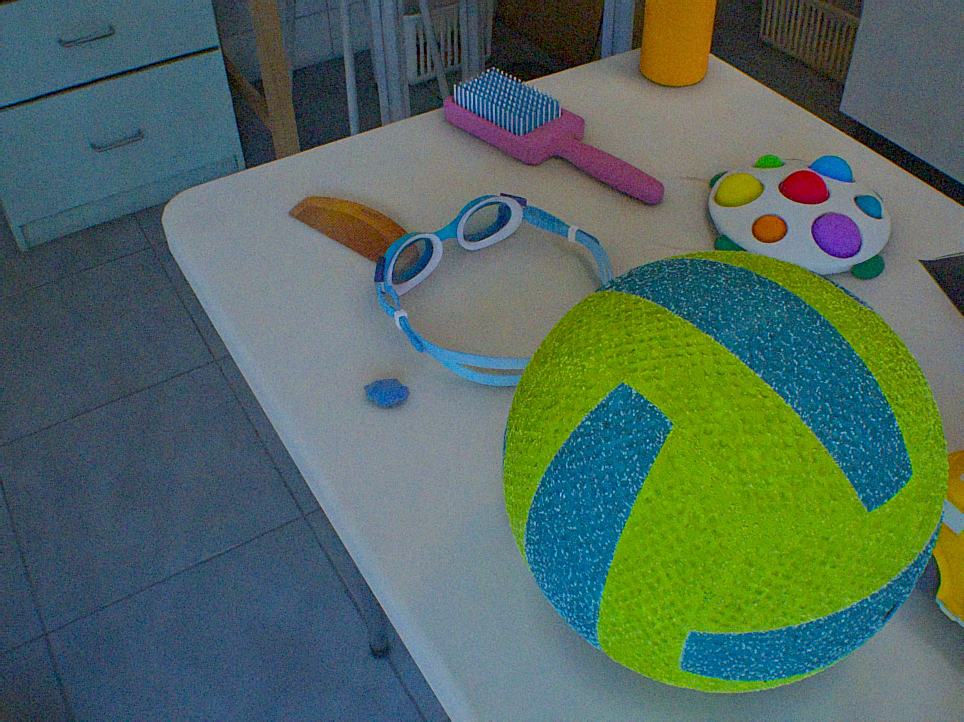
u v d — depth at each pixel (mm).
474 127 881
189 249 770
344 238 771
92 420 1649
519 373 661
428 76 2508
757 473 365
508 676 498
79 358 1764
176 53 1913
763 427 369
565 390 413
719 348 387
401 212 802
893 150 2183
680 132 891
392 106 1641
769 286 412
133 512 1504
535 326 696
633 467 381
